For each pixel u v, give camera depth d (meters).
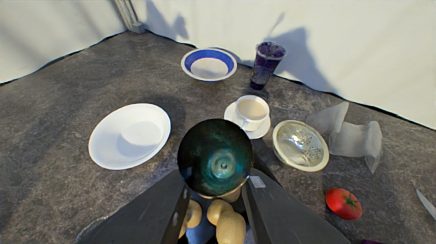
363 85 0.436
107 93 0.427
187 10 0.528
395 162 0.360
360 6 0.324
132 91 0.440
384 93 0.431
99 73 0.478
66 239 0.232
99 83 0.450
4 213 0.245
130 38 0.631
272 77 0.536
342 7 0.335
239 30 0.481
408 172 0.346
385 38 0.342
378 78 0.404
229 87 0.484
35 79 0.440
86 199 0.266
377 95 0.442
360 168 0.343
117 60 0.528
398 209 0.295
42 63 0.477
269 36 0.454
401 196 0.311
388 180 0.331
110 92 0.430
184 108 0.415
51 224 0.241
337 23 0.363
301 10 0.374
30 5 0.410
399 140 0.403
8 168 0.287
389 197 0.308
